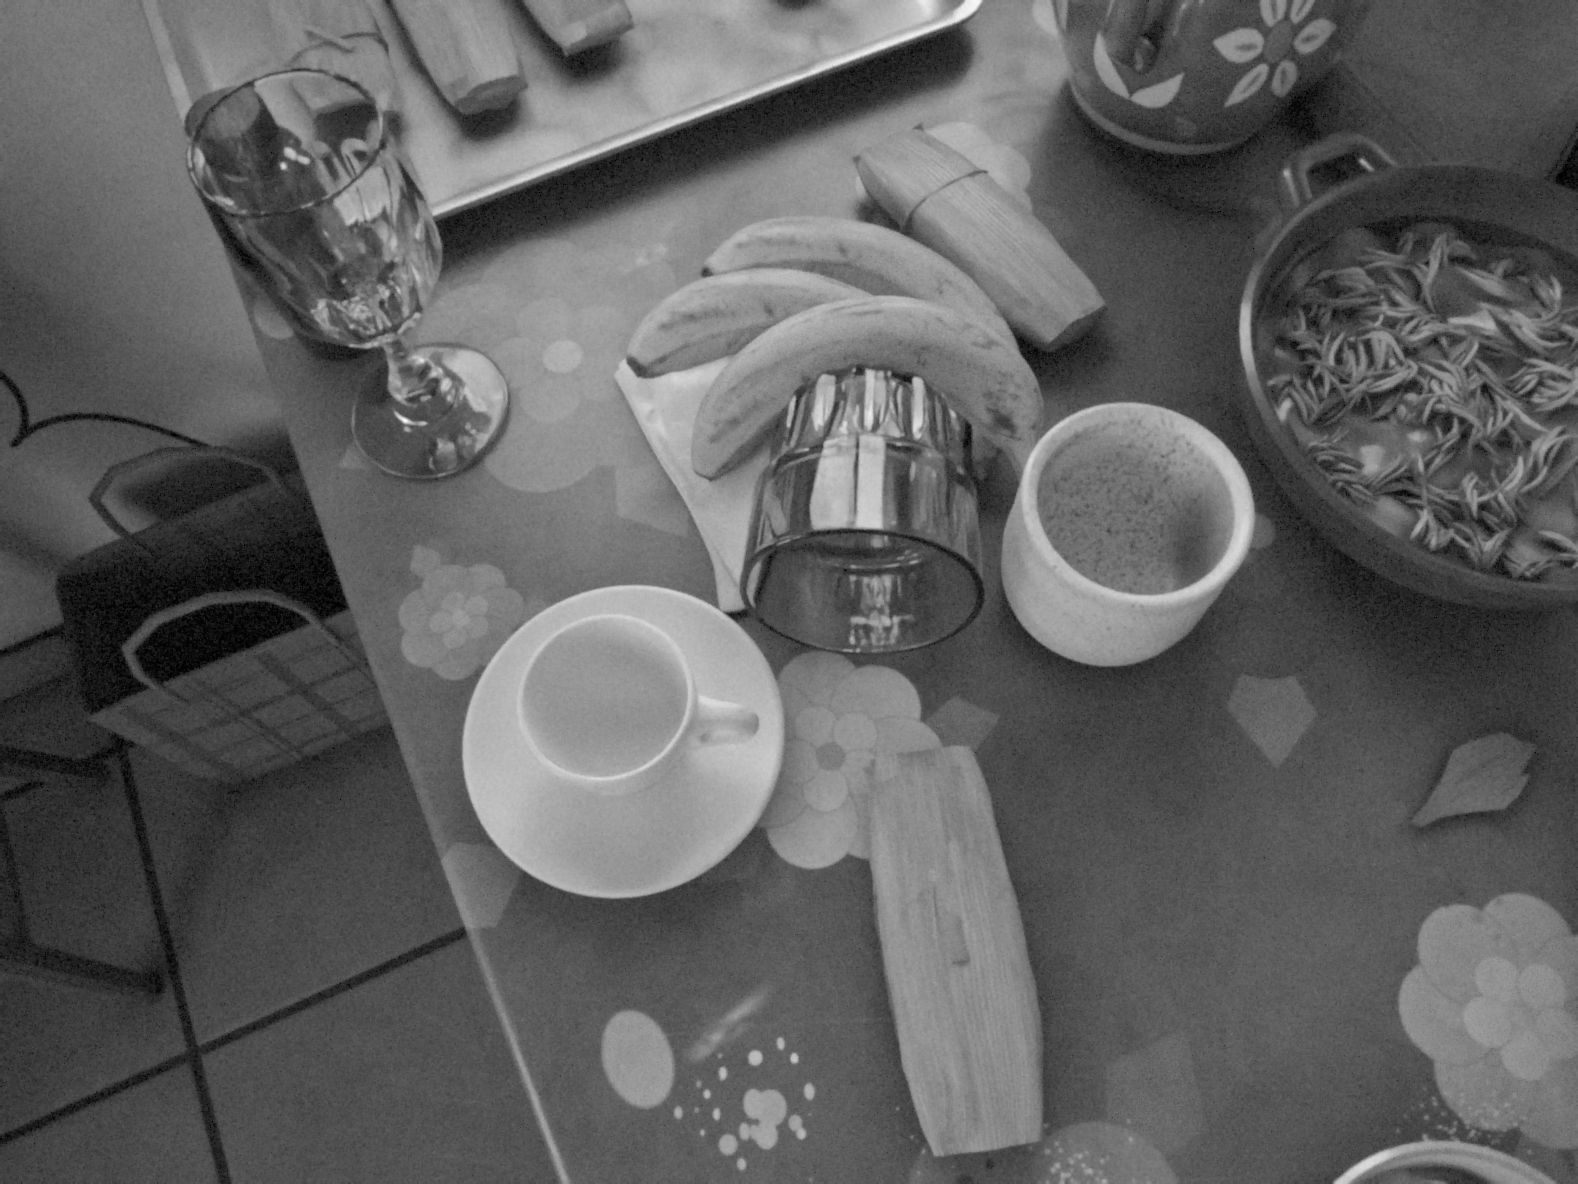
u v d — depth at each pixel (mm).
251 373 1041
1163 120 526
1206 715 453
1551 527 443
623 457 504
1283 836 433
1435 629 465
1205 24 472
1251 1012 408
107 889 1185
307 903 1176
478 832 439
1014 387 459
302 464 506
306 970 1150
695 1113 398
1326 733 449
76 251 856
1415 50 574
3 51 714
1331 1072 400
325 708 1140
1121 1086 399
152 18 589
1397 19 579
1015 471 481
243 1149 1085
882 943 407
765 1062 404
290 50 571
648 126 552
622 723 438
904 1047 389
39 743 1249
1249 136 552
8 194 794
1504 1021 405
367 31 572
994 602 473
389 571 484
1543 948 415
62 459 1023
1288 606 471
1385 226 500
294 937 1163
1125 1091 399
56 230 834
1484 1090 396
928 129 577
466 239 554
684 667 399
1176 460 440
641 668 432
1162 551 473
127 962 1155
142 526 1146
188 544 1088
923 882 403
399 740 455
